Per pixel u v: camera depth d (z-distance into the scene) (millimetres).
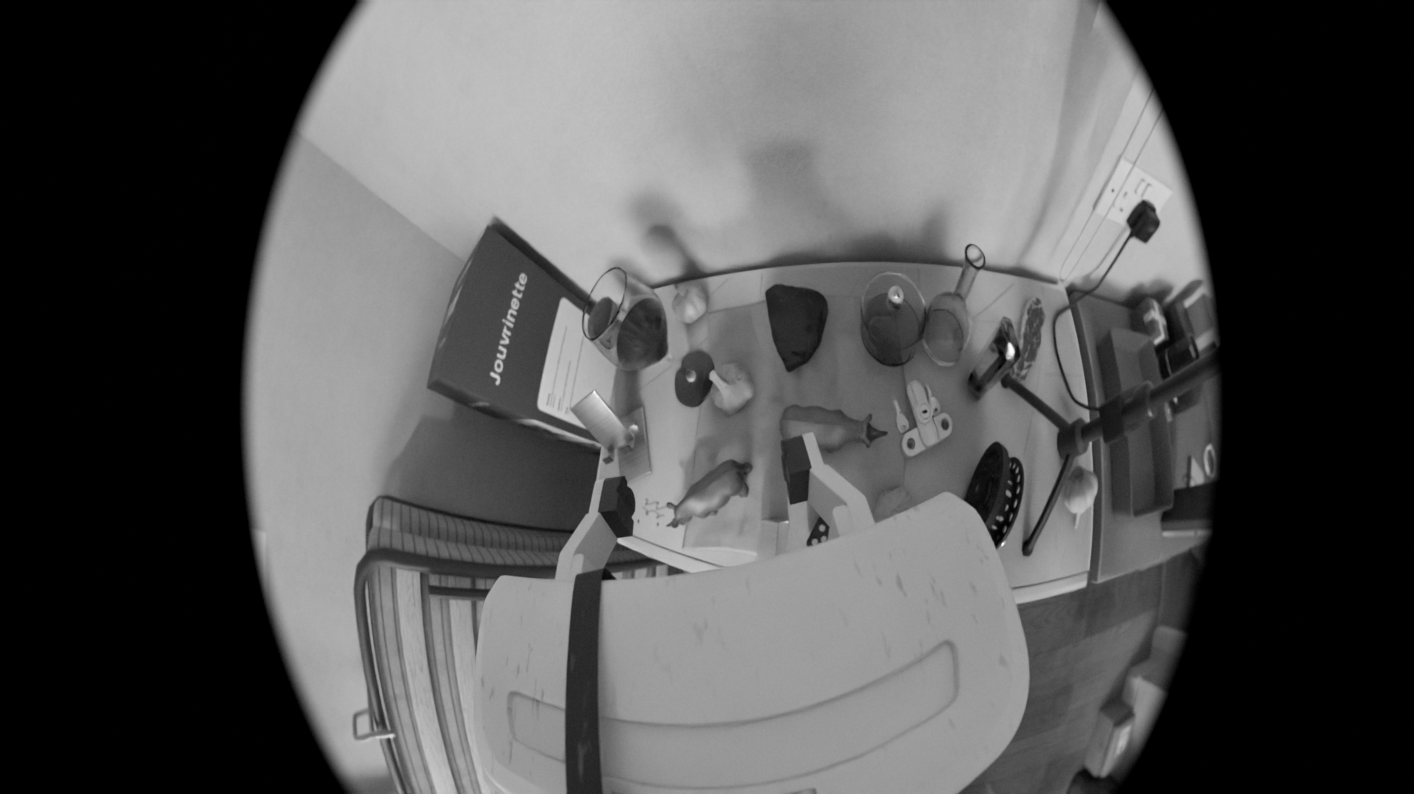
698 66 200
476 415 553
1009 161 161
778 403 396
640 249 477
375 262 221
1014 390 244
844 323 382
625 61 189
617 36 162
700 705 56
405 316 330
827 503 107
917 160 233
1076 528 158
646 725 55
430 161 203
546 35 136
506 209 360
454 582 261
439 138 179
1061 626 435
